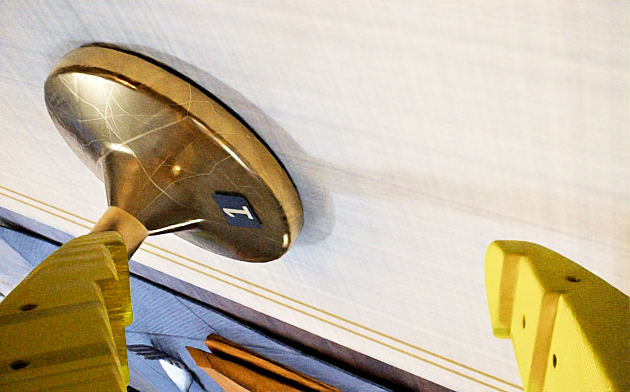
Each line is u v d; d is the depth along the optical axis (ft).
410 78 0.575
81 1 0.732
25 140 1.123
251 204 0.786
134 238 0.813
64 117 0.852
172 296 1.356
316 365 1.223
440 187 0.669
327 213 0.816
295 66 0.638
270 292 1.092
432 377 1.029
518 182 0.607
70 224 1.339
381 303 0.928
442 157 0.633
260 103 0.712
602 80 0.482
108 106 0.770
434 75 0.559
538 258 0.298
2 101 1.046
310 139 0.716
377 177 0.709
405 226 0.753
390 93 0.602
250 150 0.746
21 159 1.202
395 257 0.816
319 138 0.707
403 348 1.001
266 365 1.343
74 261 0.289
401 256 0.807
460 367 0.954
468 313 0.831
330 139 0.699
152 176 0.797
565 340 0.265
